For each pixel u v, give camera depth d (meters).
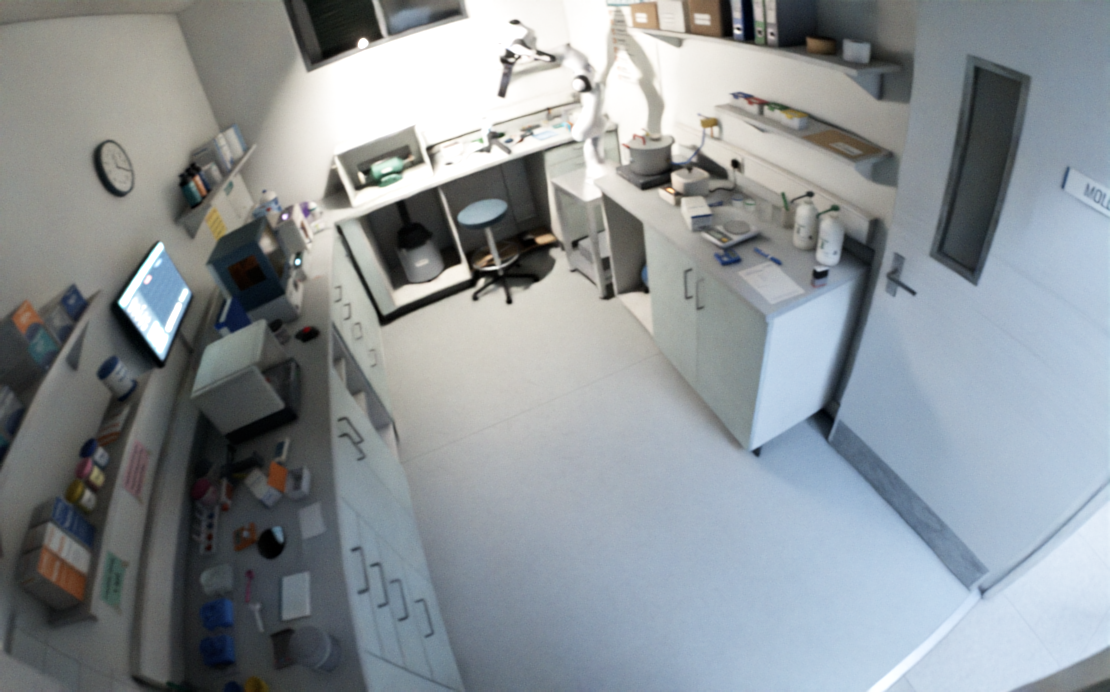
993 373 1.118
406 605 1.317
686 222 2.023
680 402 2.455
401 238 3.299
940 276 1.212
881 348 1.574
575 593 1.808
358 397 2.294
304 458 1.383
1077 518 0.887
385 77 2.913
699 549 1.857
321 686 0.843
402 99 3.055
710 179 2.305
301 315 2.026
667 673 1.500
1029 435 1.026
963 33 0.791
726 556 1.808
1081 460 0.844
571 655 1.613
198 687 0.773
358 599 1.095
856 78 1.185
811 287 1.581
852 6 1.169
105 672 0.582
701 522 1.946
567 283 3.394
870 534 1.713
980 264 1.053
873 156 1.301
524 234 3.745
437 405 2.727
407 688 1.058
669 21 1.785
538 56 2.323
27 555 0.488
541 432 2.466
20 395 0.613
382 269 3.289
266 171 2.916
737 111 1.732
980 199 1.070
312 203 2.815
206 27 2.153
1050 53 0.600
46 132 0.870
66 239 0.971
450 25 2.869
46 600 0.498
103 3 1.056
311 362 1.748
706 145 2.268
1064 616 1.104
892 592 1.502
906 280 1.352
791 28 1.313
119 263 1.268
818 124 1.547
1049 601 1.185
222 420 1.381
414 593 1.548
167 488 1.140
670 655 1.551
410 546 1.790
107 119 1.262
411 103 3.098
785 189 1.870
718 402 2.158
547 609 1.772
